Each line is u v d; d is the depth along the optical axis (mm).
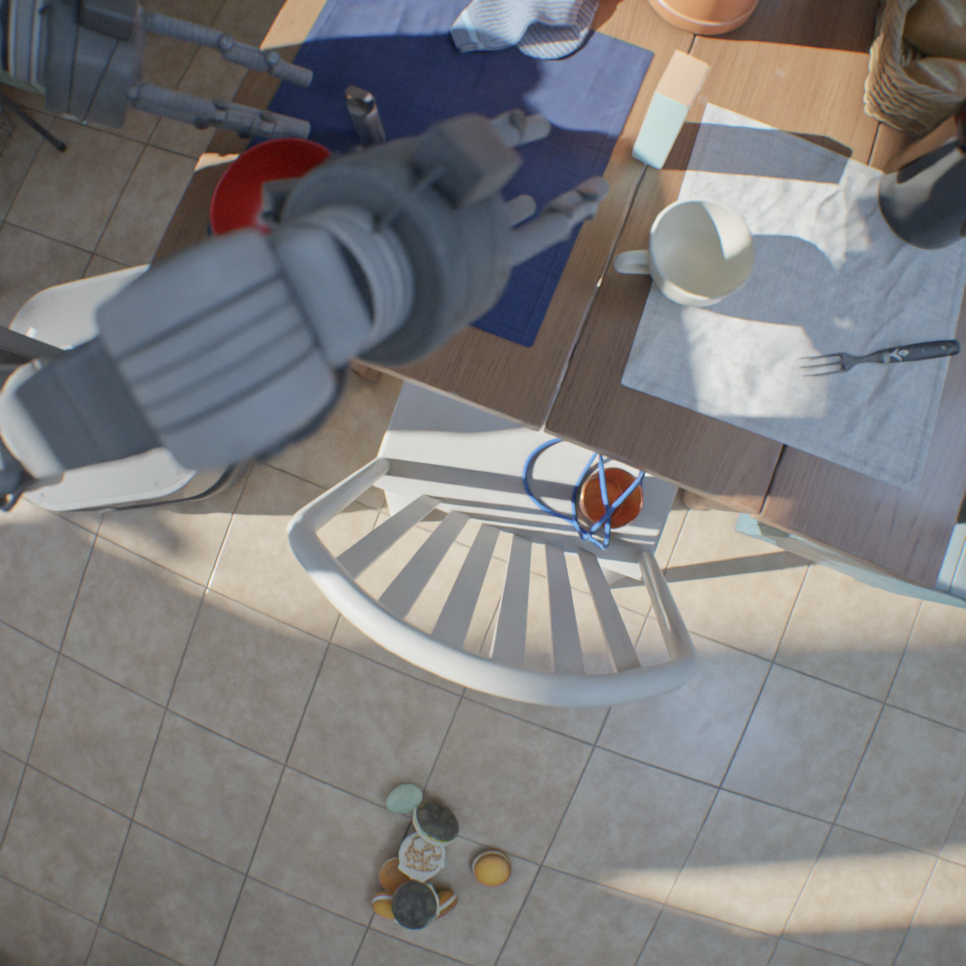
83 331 1121
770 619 1350
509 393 598
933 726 1337
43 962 1311
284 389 218
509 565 780
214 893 1322
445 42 615
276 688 1345
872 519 592
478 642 1350
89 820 1329
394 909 1232
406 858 1264
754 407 597
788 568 1355
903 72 528
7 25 386
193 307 196
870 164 610
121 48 414
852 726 1338
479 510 935
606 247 605
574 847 1327
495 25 608
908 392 597
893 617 1349
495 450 946
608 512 821
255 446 216
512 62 614
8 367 380
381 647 1349
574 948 1315
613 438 596
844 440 595
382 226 260
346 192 267
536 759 1337
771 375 598
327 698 1344
